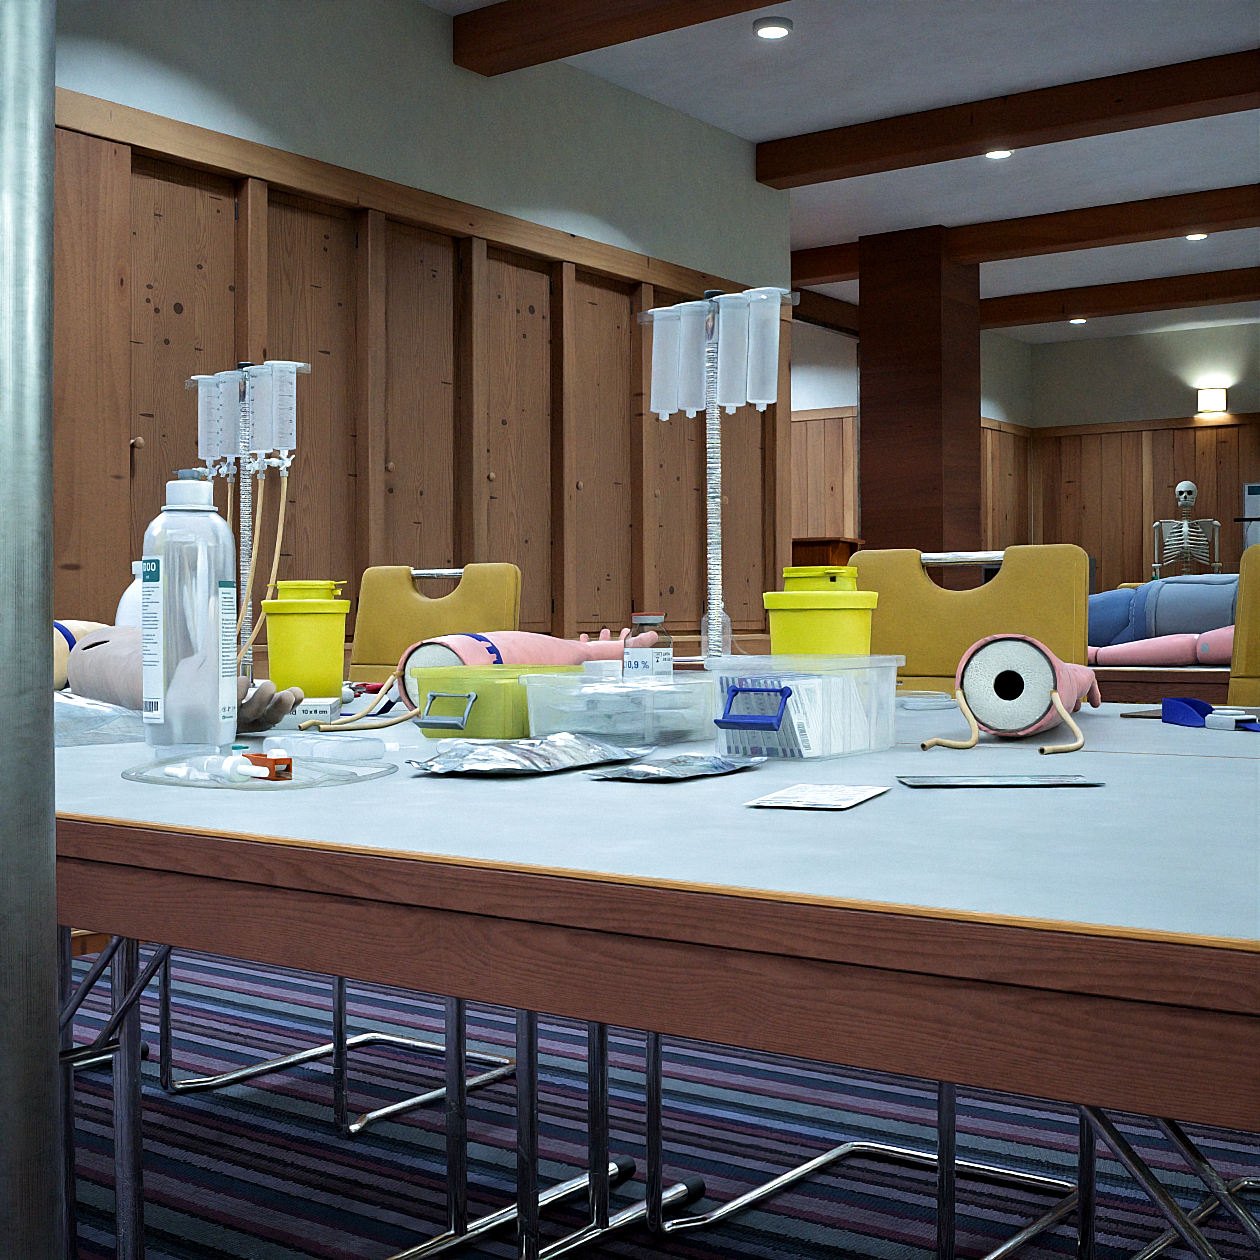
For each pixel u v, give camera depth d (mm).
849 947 662
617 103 6084
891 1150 2595
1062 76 5975
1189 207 7624
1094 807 973
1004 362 11588
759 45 5659
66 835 967
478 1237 2237
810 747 1309
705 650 6545
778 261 6996
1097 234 7887
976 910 635
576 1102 2931
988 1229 2298
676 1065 3173
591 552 6042
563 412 5833
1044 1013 617
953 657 2483
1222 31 5488
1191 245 8721
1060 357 11838
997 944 625
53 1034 424
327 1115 2853
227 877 882
